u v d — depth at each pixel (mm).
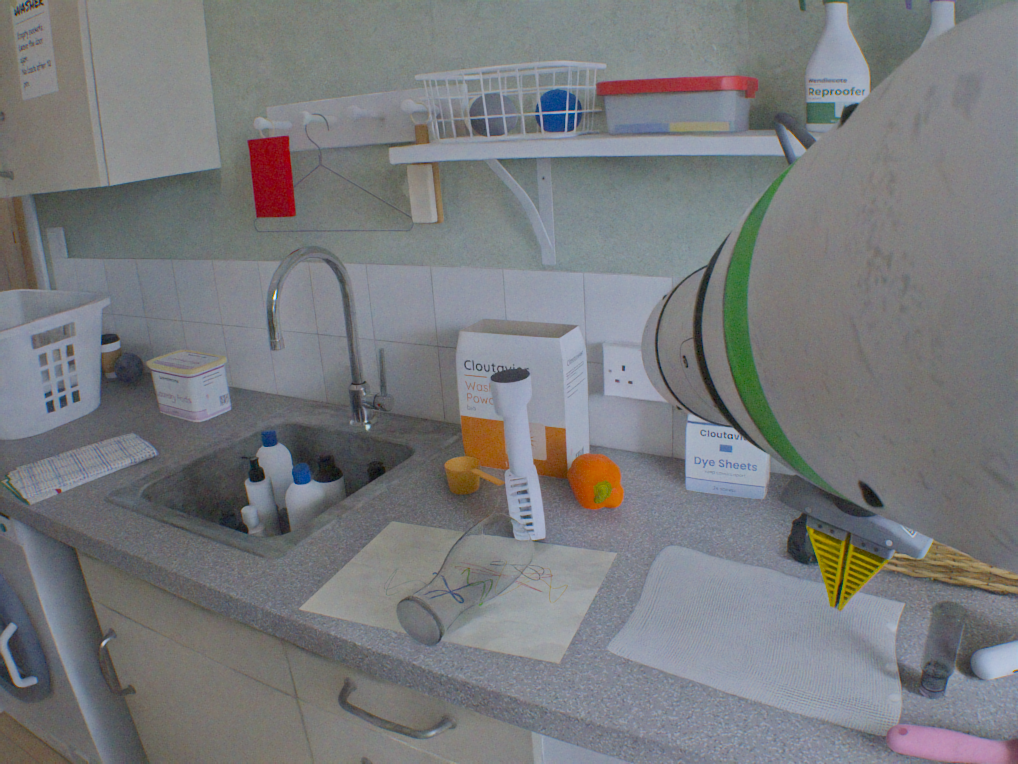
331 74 1424
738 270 231
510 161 1302
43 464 1408
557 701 781
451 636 895
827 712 720
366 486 1282
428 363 1511
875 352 129
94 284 2006
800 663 794
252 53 1503
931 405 119
